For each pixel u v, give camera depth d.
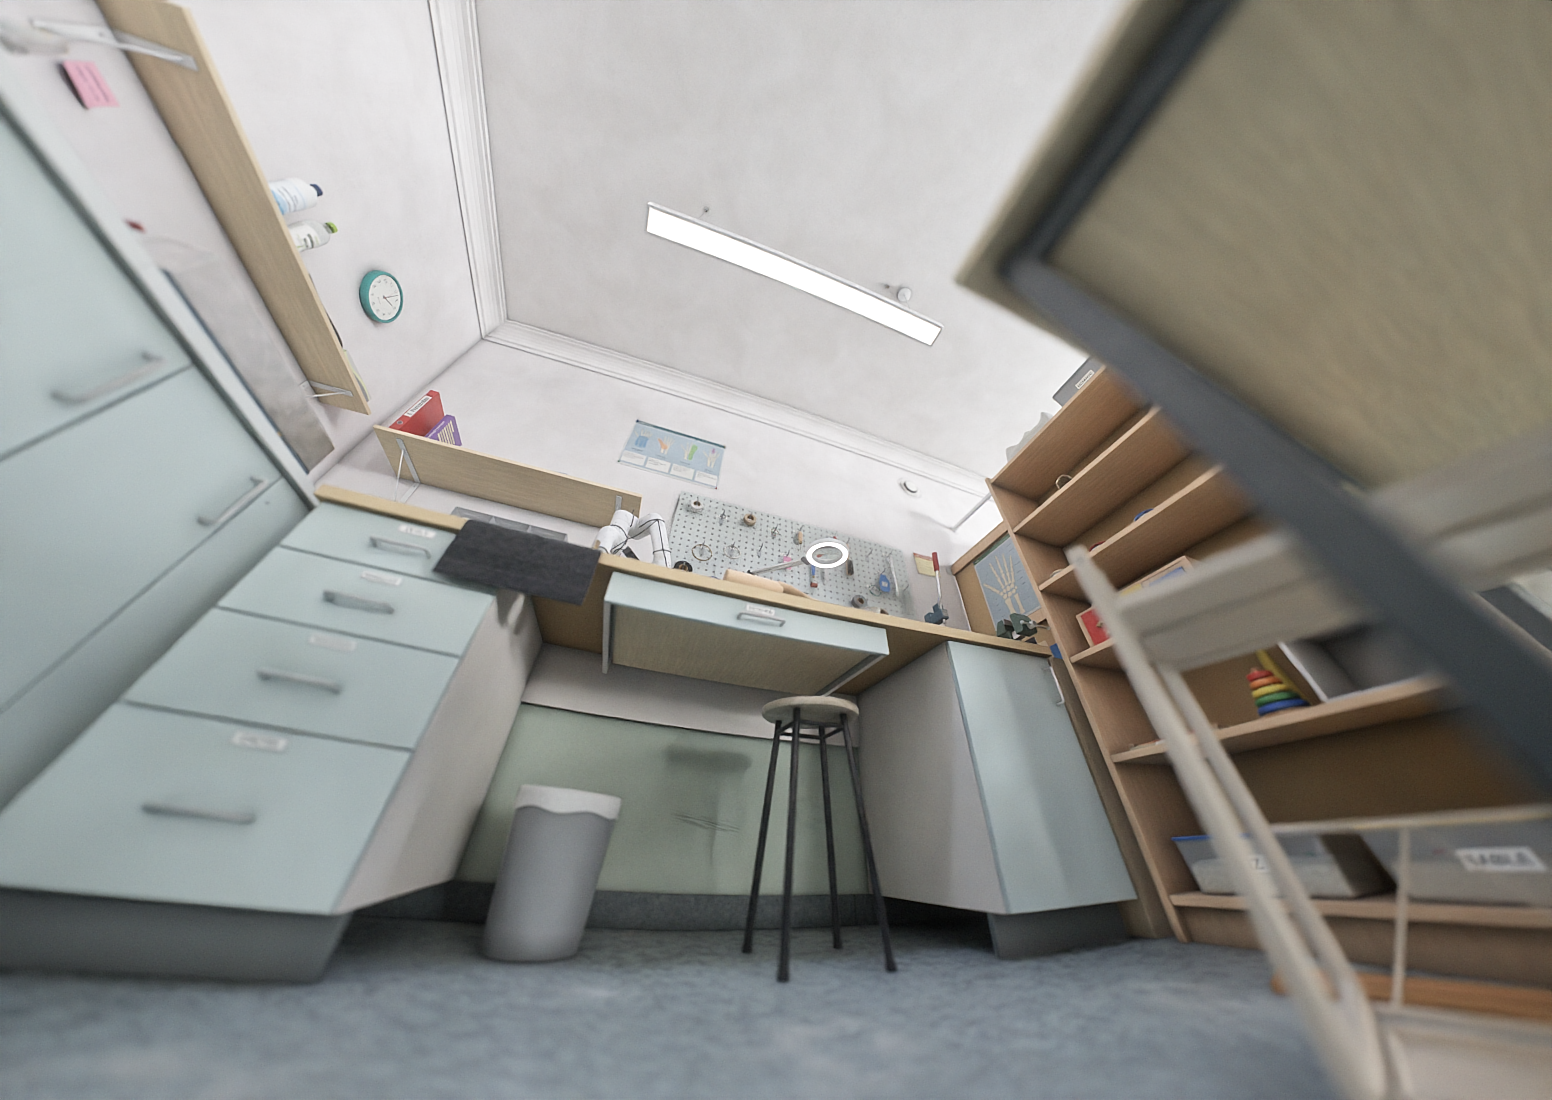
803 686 1.496
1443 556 0.114
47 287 0.447
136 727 0.549
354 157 1.296
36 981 0.397
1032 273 0.347
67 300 0.467
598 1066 0.397
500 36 1.514
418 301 1.823
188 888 0.478
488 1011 0.497
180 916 0.493
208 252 0.671
